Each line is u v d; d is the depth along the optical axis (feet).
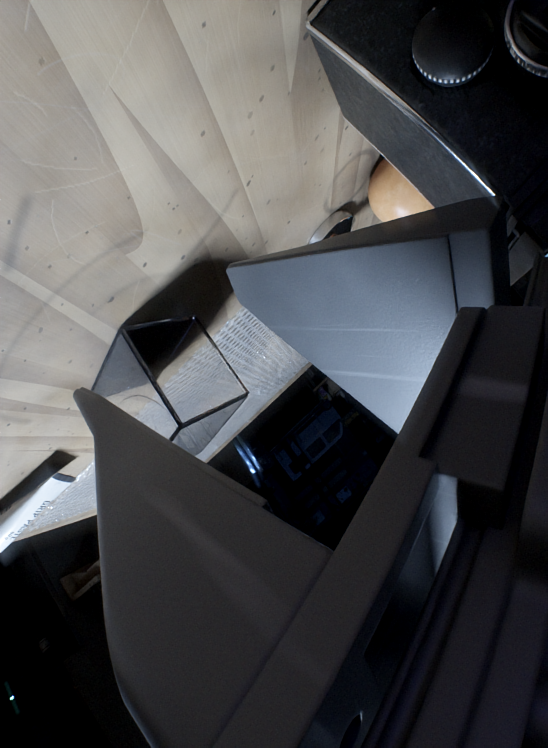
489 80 0.394
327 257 0.303
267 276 0.354
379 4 0.444
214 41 0.438
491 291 0.239
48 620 5.063
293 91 0.607
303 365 2.793
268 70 0.535
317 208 1.022
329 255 0.300
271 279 0.354
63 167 0.431
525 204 0.394
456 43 0.386
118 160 0.483
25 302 0.546
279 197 0.847
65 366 0.747
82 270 0.589
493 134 0.397
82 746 15.349
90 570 5.621
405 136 0.509
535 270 0.203
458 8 0.384
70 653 4.945
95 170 0.468
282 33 0.495
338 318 0.332
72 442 1.030
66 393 0.824
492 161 0.399
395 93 0.444
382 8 0.442
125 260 0.648
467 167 0.414
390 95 0.448
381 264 0.277
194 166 0.593
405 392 0.333
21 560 5.257
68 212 0.487
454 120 0.414
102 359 0.833
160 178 0.562
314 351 0.374
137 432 0.192
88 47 0.345
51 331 0.639
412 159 0.559
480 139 0.403
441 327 0.275
